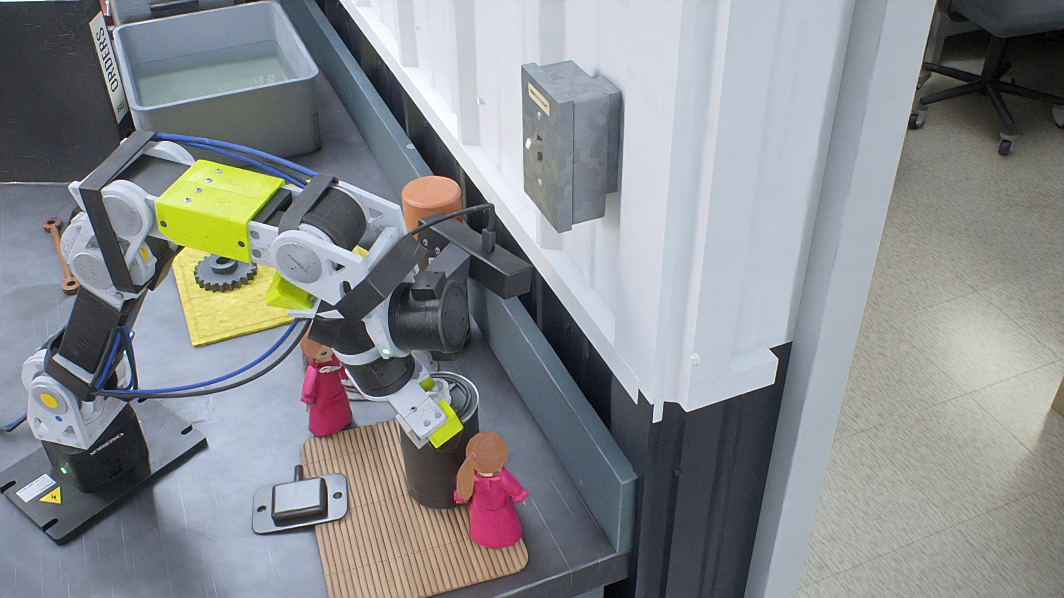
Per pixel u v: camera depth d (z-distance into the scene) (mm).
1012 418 2364
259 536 990
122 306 878
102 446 1008
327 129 1638
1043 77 3767
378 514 1005
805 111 751
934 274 2810
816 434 946
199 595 936
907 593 1989
